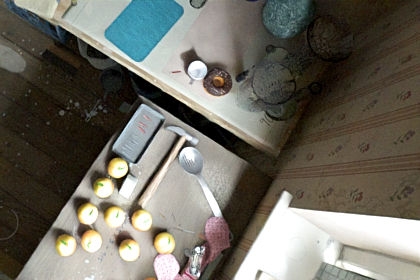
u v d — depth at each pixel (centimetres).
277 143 129.2
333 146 101.5
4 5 226.2
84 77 217.4
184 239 123.5
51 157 208.8
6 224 202.2
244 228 124.0
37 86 216.5
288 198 106.1
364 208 72.3
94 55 218.9
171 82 133.6
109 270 121.9
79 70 218.2
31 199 204.5
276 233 104.3
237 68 134.4
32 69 218.5
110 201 126.0
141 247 123.1
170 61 134.8
